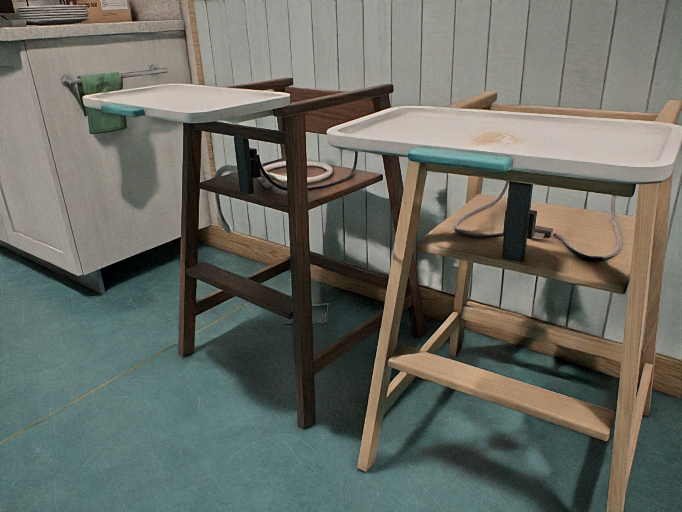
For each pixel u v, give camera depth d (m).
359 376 1.487
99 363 1.583
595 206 1.331
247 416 1.355
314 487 1.146
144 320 1.799
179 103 1.102
